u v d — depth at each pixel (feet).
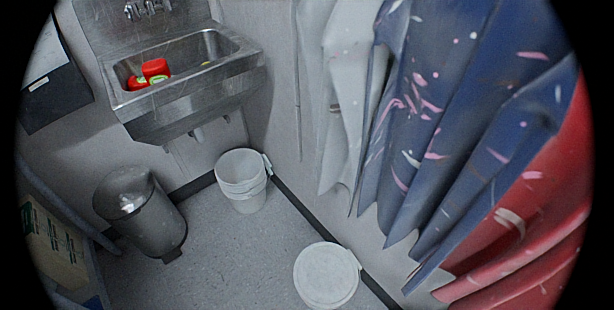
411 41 1.149
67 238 2.801
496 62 0.864
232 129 4.383
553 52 0.759
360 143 1.519
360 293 3.534
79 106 2.386
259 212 4.415
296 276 2.963
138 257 3.841
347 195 2.823
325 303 2.770
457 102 1.041
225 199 4.592
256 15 2.511
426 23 1.004
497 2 0.784
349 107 1.296
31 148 2.427
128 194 2.970
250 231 4.180
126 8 2.341
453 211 1.247
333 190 3.037
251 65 2.421
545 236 0.903
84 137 2.841
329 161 2.012
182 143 3.884
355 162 1.610
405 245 2.388
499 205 1.285
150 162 3.693
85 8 2.091
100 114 2.832
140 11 2.323
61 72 2.092
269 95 3.175
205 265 3.797
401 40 1.055
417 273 1.629
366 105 1.305
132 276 3.634
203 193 4.678
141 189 3.050
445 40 0.956
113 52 2.498
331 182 2.294
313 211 3.927
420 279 1.603
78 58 2.344
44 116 2.175
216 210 4.441
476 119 1.103
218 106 2.609
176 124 2.382
